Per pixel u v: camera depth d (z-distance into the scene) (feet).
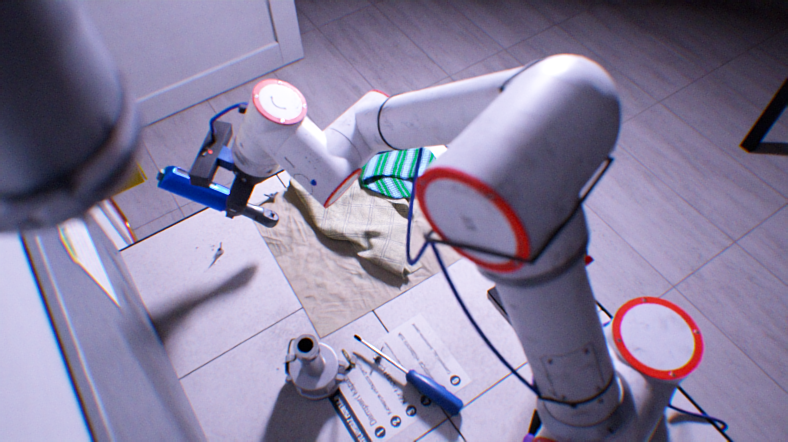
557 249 1.649
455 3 9.175
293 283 3.488
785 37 8.583
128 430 1.708
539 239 1.561
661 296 6.225
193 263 3.583
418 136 2.478
